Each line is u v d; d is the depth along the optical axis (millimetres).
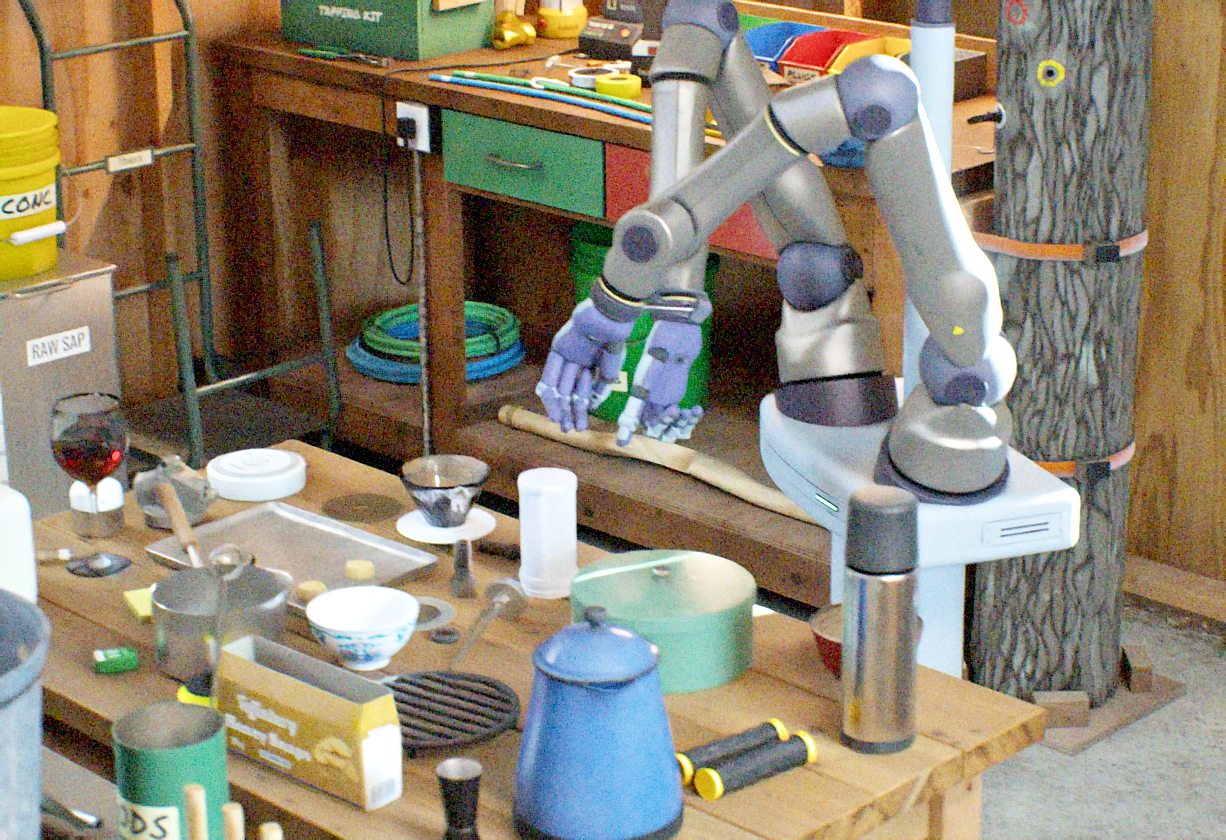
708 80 3330
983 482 3169
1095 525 4371
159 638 2864
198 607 2962
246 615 2834
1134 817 4144
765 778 2625
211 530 3270
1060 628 4400
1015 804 4191
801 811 2566
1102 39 4120
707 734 2730
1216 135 4737
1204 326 4847
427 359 5303
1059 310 4250
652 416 3313
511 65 5253
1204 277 4823
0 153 4656
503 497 5519
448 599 3075
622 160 4776
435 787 2624
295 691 2601
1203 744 4384
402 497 3394
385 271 6196
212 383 5555
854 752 2686
